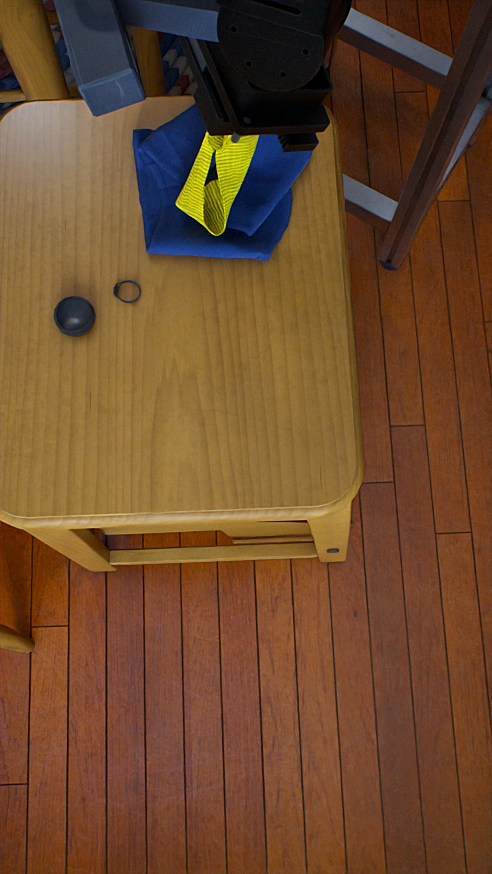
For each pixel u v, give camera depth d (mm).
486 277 1291
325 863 1094
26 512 566
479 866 1096
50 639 1156
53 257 610
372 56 1381
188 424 582
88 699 1138
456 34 1393
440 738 1132
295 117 482
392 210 1162
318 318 601
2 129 634
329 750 1127
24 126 635
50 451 576
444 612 1172
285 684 1146
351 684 1147
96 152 630
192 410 584
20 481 571
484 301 1282
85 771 1117
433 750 1129
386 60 1251
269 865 1093
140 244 613
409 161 1336
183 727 1132
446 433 1232
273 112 475
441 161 969
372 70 1374
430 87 1368
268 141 613
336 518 693
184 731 1131
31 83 956
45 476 572
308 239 616
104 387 587
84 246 612
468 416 1239
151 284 606
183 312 601
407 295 1282
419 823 1107
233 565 1183
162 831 1101
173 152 618
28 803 1107
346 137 1345
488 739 1133
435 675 1151
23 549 1185
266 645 1158
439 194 1323
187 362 592
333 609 1171
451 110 891
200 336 597
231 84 462
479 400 1245
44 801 1107
